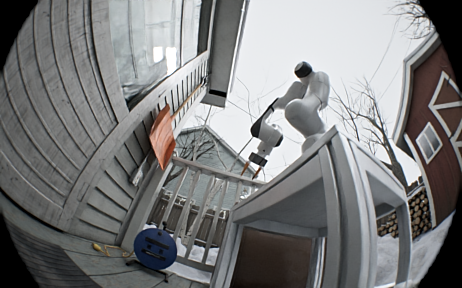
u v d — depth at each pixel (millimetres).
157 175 1155
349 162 110
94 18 224
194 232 937
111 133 564
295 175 200
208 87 2258
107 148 554
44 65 127
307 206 297
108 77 442
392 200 154
